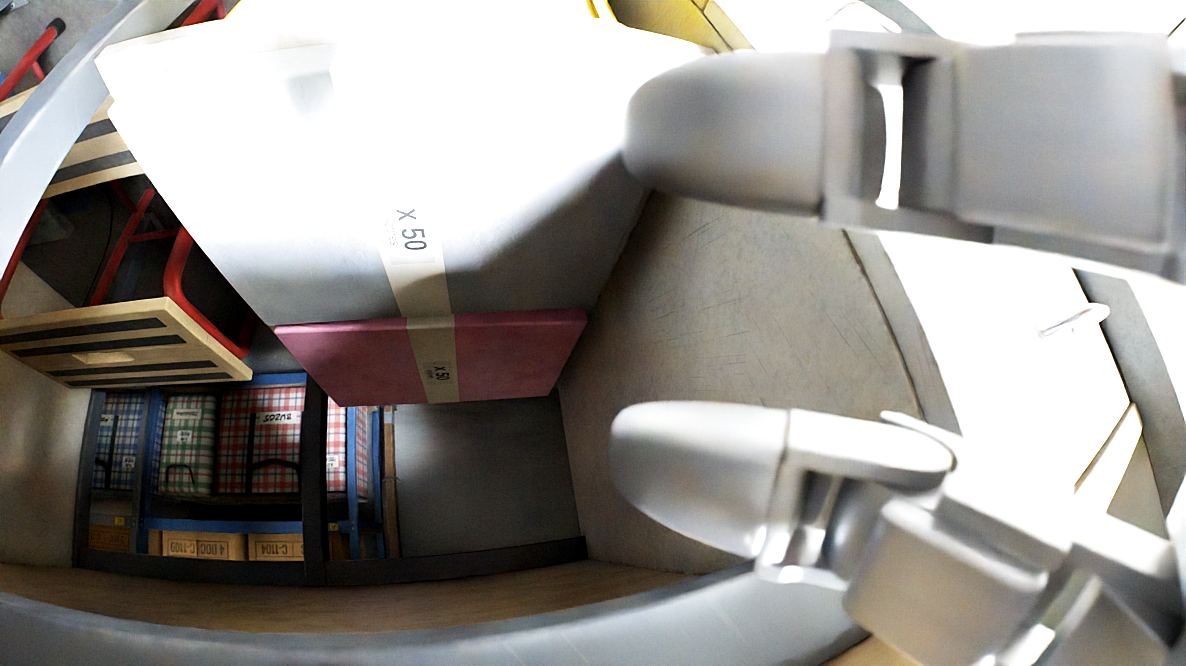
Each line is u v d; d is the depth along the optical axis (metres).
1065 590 0.297
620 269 0.468
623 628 0.096
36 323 0.239
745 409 0.071
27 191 0.095
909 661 0.084
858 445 0.056
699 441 0.065
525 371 0.637
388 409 1.852
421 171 0.262
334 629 0.239
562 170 0.290
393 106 0.211
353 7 0.183
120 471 1.054
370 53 0.188
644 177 0.063
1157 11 0.367
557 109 0.241
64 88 0.103
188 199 0.213
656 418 0.072
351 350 0.471
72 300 0.728
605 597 0.306
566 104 0.239
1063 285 0.267
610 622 0.096
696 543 0.326
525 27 0.216
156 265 0.773
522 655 0.087
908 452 0.053
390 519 1.646
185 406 1.270
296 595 0.406
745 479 0.060
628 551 0.480
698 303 0.315
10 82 0.178
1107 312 0.182
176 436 1.209
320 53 0.182
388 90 0.200
